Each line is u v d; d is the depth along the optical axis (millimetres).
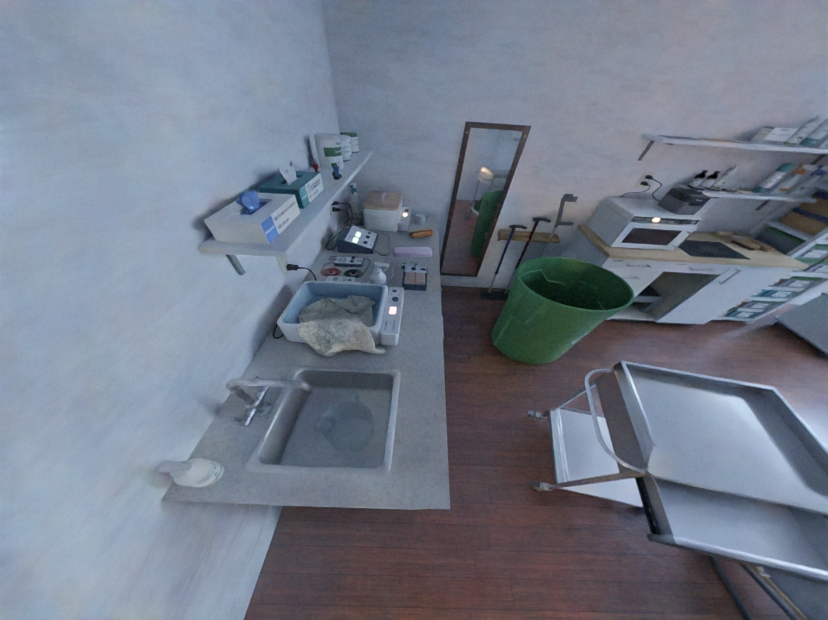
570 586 1095
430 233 1695
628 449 868
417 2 1200
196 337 669
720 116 1511
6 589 374
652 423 889
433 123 1572
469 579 1094
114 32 441
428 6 1209
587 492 1183
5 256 346
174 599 674
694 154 1671
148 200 521
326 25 1264
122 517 526
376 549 1148
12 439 367
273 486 641
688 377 1026
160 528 615
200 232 652
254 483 644
